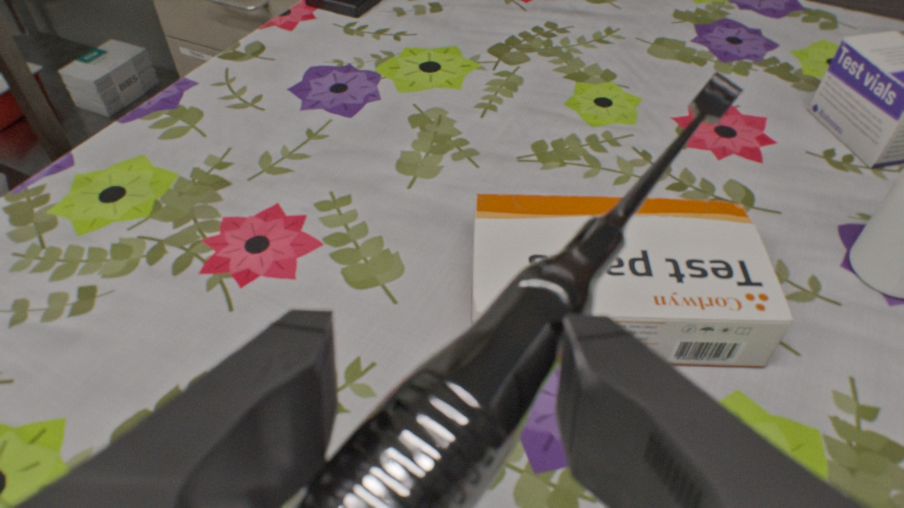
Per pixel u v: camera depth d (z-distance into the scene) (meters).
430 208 0.396
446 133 0.451
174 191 0.408
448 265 0.363
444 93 0.486
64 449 0.285
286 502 0.113
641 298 0.295
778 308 0.290
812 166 0.425
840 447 0.285
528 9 0.584
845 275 0.357
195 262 0.365
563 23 0.565
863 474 0.276
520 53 0.528
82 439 0.289
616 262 0.311
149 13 1.588
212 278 0.357
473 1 0.596
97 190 0.409
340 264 0.364
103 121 1.457
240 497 0.098
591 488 0.116
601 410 0.110
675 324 0.289
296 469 0.113
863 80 0.415
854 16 0.578
